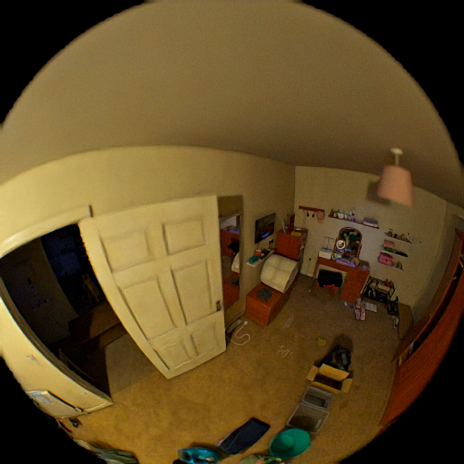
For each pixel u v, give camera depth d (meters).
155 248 0.919
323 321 2.044
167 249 0.984
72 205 0.600
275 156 1.735
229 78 0.258
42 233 0.466
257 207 1.999
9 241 0.261
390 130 0.264
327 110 0.352
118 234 0.771
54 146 0.307
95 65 0.083
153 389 1.198
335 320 1.994
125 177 0.808
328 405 0.721
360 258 2.315
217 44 0.128
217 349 1.694
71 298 2.407
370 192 1.873
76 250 3.709
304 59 0.138
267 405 1.031
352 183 2.077
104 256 0.737
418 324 0.666
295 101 0.350
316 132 0.628
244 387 1.295
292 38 0.084
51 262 2.955
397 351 0.844
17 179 0.249
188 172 1.142
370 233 2.066
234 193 1.601
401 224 1.535
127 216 0.765
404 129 0.185
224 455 0.442
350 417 0.470
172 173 1.046
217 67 0.209
